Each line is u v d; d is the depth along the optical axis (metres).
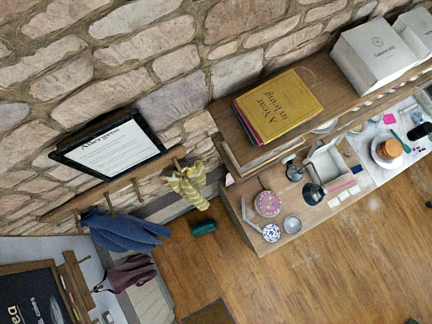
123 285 1.595
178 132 0.919
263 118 0.729
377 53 0.727
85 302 1.217
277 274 2.465
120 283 1.558
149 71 0.561
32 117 0.494
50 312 0.960
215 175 1.755
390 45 0.735
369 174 1.780
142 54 0.495
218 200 2.655
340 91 0.820
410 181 2.658
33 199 0.820
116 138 0.668
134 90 0.590
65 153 0.590
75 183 0.861
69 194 0.935
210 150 1.325
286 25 0.636
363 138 1.848
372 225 2.556
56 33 0.360
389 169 1.786
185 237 2.570
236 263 2.499
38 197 0.824
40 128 0.534
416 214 2.568
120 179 0.978
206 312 2.381
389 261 2.459
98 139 0.627
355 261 2.473
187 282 2.464
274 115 0.731
